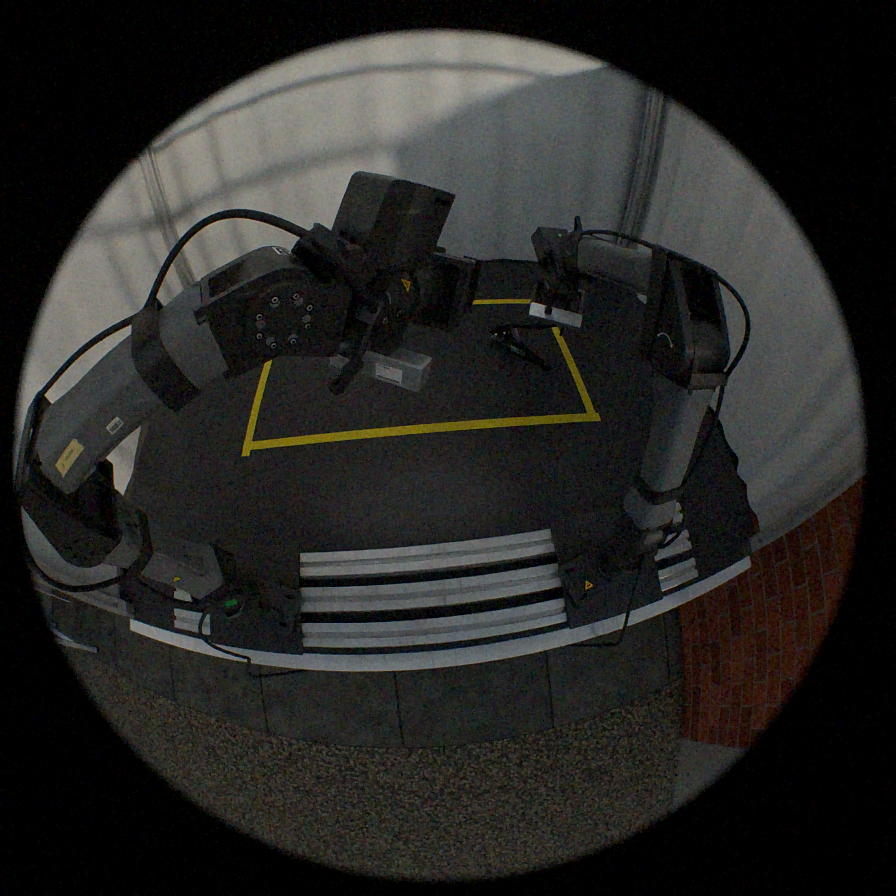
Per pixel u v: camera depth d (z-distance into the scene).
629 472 0.642
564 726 1.004
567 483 0.633
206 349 0.154
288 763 0.882
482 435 0.686
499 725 1.032
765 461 0.535
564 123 0.550
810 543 0.474
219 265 0.847
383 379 0.295
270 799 0.727
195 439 0.689
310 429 0.696
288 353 0.187
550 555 0.555
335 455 0.665
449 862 0.574
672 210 0.626
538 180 0.762
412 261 0.197
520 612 0.483
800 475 0.407
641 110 0.415
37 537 0.237
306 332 0.185
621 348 0.826
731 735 0.519
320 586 0.540
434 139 0.632
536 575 0.511
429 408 0.719
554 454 0.664
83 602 1.064
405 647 0.493
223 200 0.649
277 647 0.442
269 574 0.502
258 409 0.726
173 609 0.489
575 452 0.666
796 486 0.424
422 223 0.177
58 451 0.100
